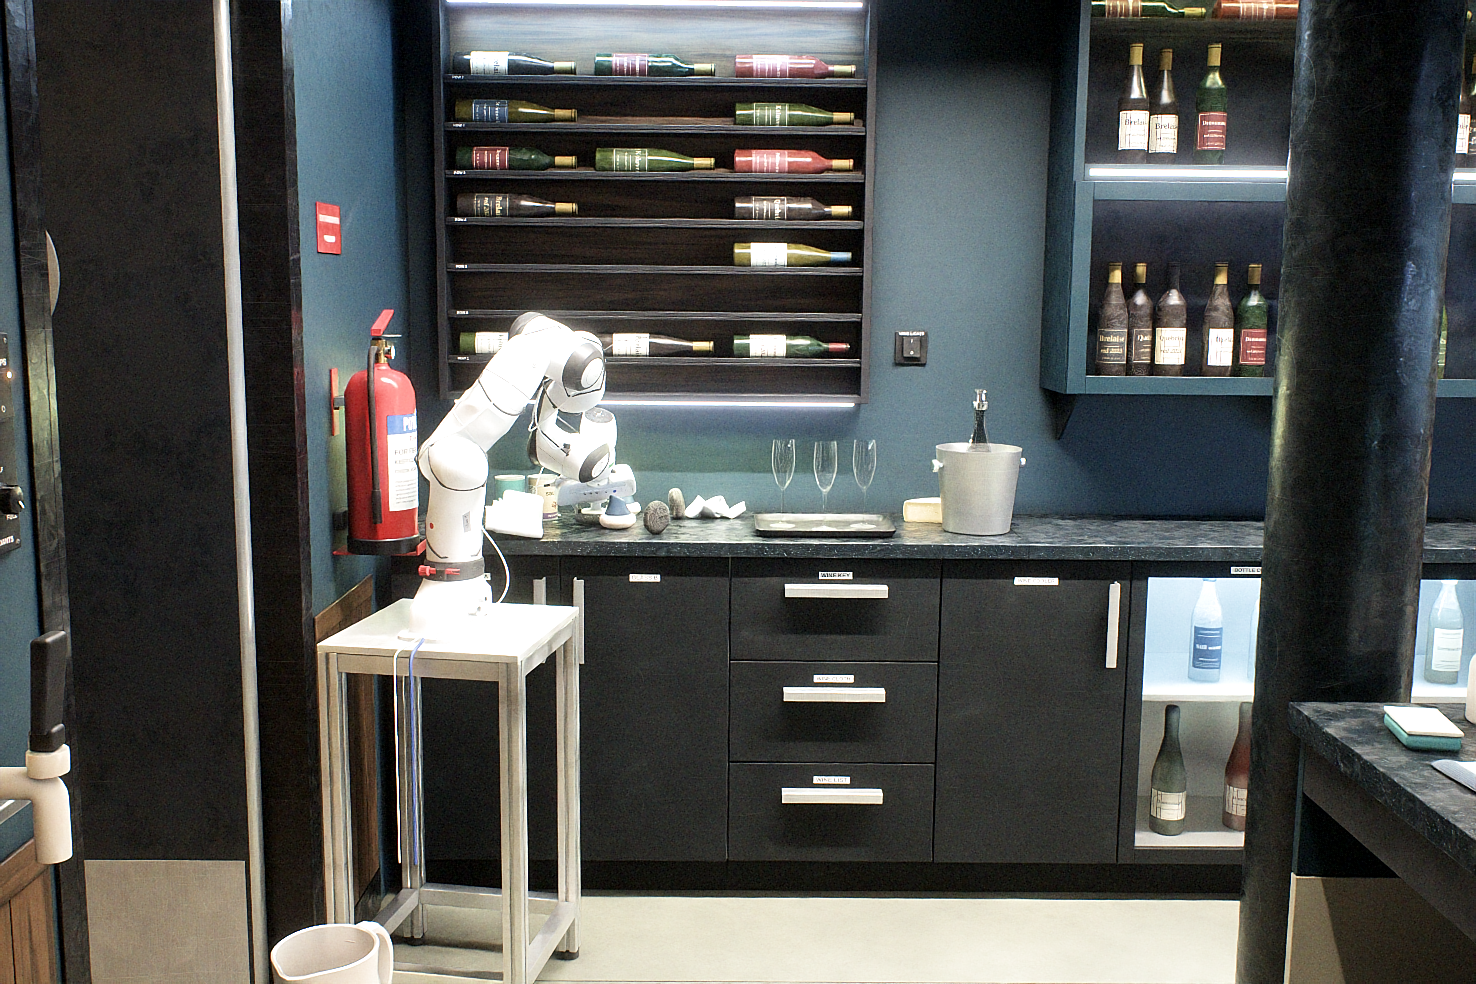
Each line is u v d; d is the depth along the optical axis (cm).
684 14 340.6
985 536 326.5
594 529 330.5
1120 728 325.0
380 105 321.2
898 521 346.6
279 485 260.6
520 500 331.6
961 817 327.8
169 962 268.9
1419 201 191.9
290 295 255.6
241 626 259.7
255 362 257.3
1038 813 327.8
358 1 301.6
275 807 269.6
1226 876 337.9
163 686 261.1
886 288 352.5
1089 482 360.1
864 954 305.3
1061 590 320.2
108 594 258.5
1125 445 358.8
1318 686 203.4
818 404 343.8
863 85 334.0
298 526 261.7
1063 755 325.8
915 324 353.9
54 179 247.6
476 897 302.9
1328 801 186.8
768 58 335.1
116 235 249.1
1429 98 189.9
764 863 336.3
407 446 283.3
